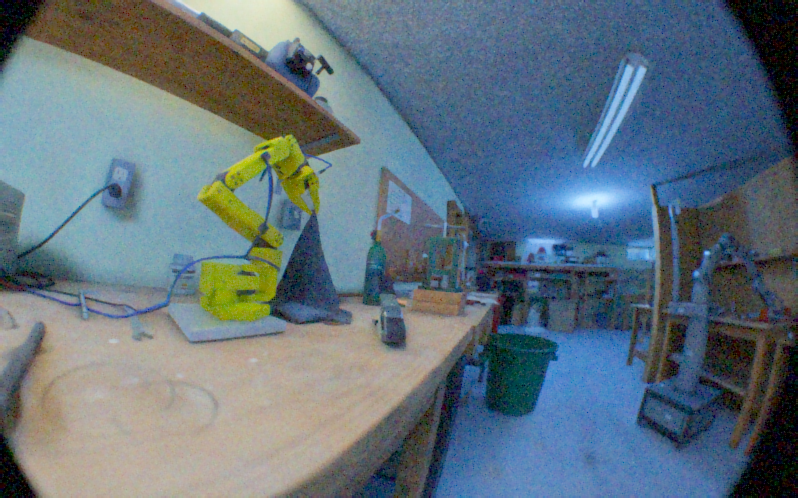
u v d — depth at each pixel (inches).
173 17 6.79
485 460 35.31
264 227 11.83
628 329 141.23
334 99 36.68
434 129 65.33
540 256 191.17
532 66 33.99
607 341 115.40
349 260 43.07
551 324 165.51
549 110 45.23
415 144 69.39
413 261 67.53
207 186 9.88
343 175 40.52
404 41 35.01
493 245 222.21
